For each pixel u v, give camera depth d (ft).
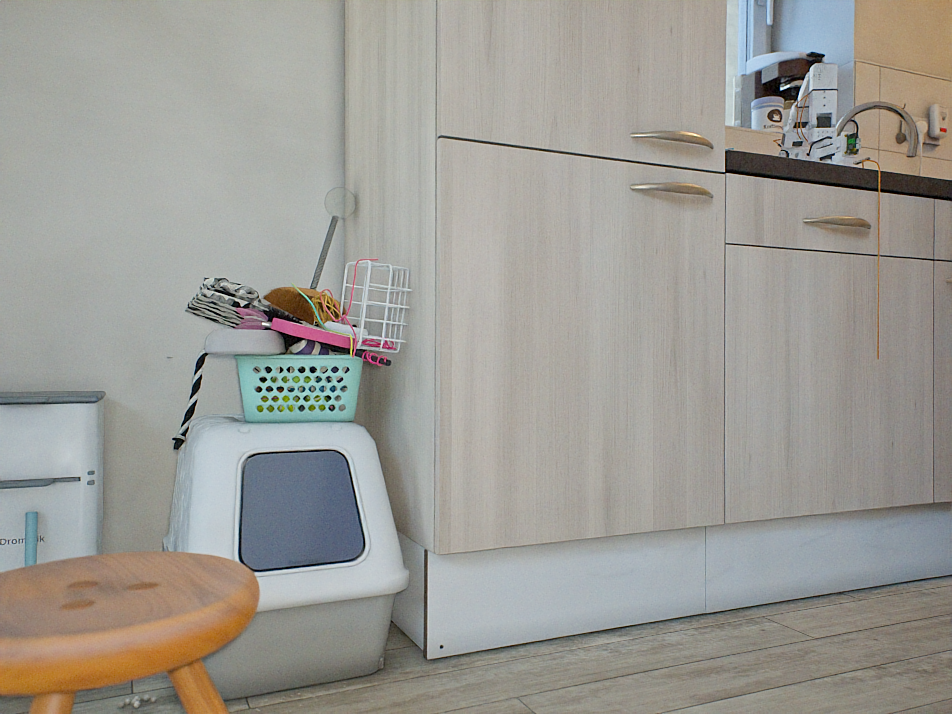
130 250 5.324
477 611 4.474
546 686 4.037
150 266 5.376
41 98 5.111
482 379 4.291
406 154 4.666
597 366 4.608
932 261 5.842
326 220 5.888
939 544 6.136
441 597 4.381
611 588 4.860
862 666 4.354
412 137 4.573
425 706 3.803
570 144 4.532
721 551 5.229
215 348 4.206
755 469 5.120
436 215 4.256
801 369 5.293
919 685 4.119
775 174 5.172
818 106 5.843
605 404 4.631
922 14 8.676
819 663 4.385
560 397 4.501
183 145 5.468
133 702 3.820
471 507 4.262
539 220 4.445
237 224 5.617
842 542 5.700
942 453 5.883
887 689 4.062
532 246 4.425
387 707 3.791
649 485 4.763
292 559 5.398
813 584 5.578
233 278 5.604
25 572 2.910
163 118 5.415
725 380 5.018
